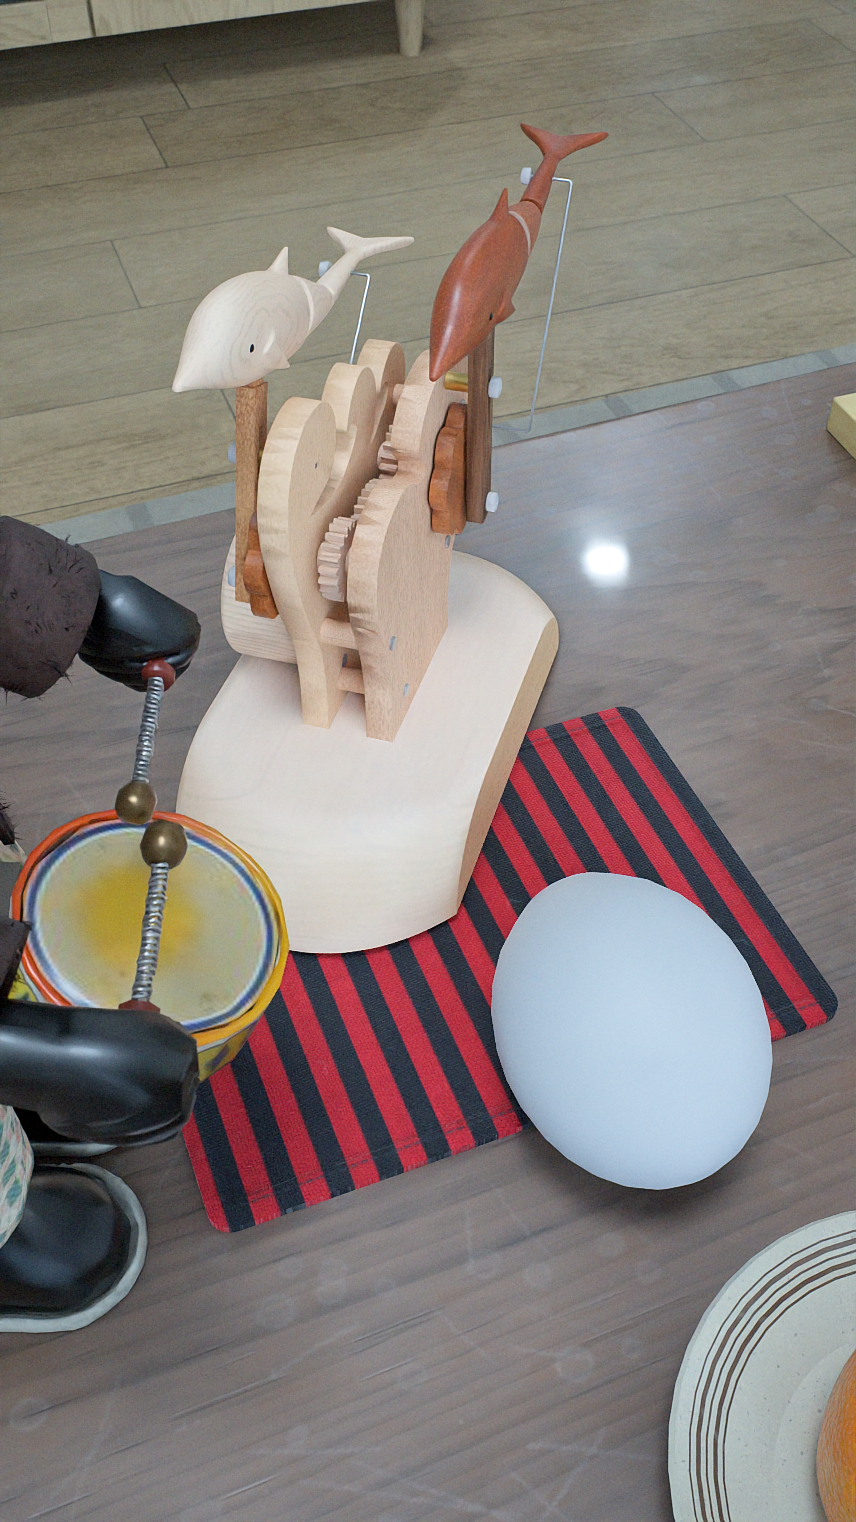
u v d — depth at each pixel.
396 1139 0.364
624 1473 0.312
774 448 0.575
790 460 0.569
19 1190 0.313
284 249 0.365
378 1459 0.314
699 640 0.497
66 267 1.511
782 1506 0.300
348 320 1.435
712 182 1.641
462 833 0.401
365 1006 0.391
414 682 0.429
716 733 0.466
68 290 1.478
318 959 0.402
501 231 0.370
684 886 0.419
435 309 0.352
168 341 1.409
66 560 0.280
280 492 0.353
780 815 0.442
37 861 0.284
